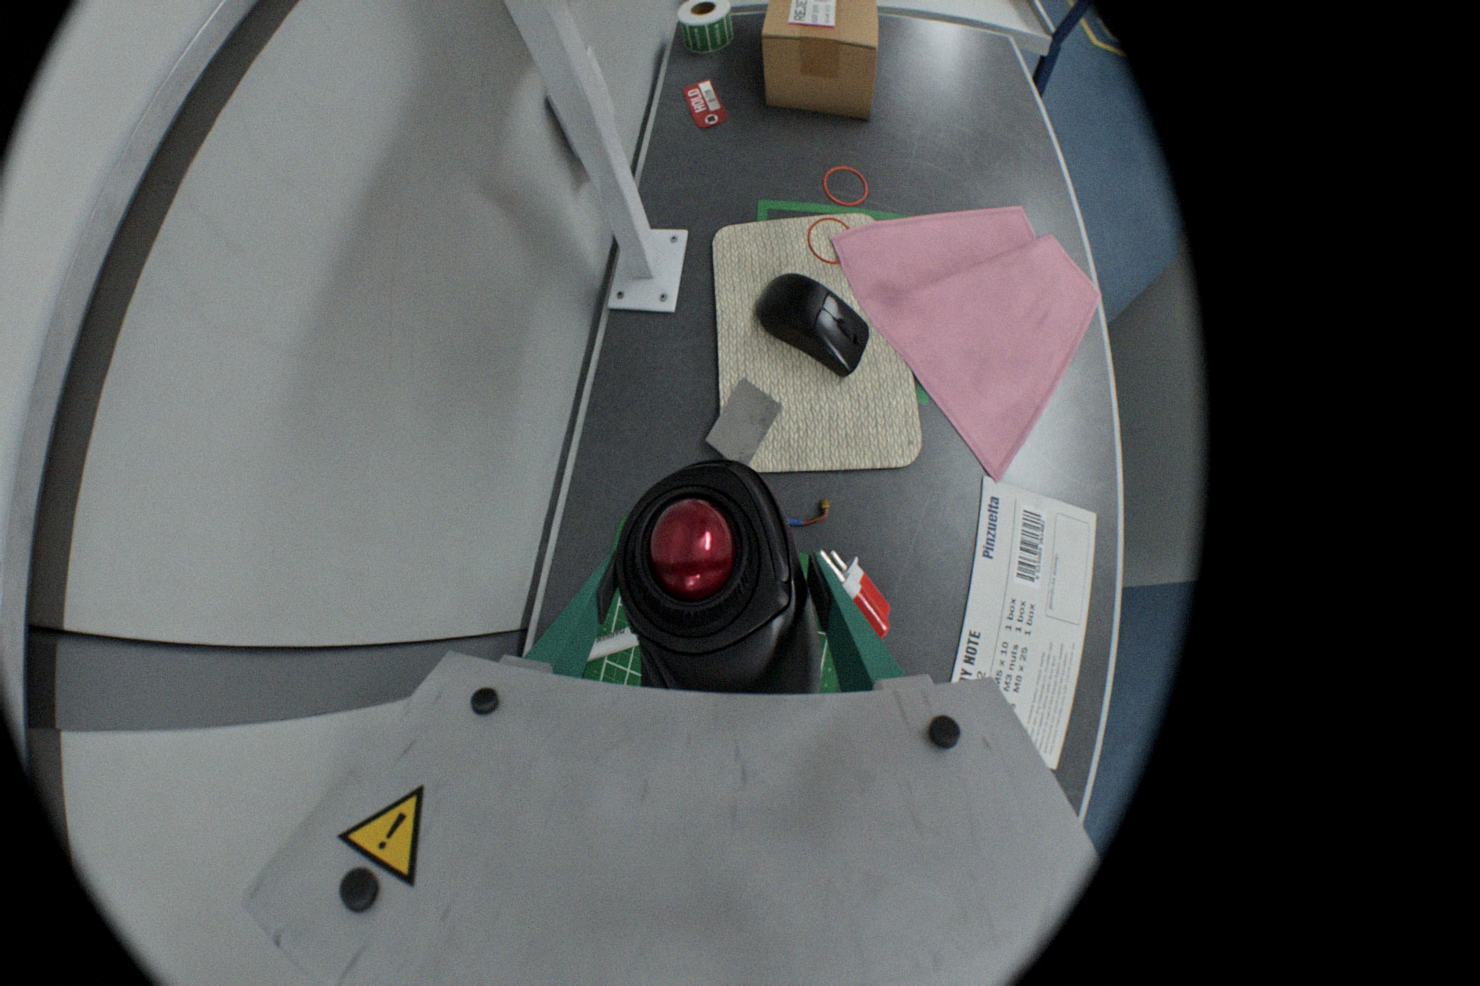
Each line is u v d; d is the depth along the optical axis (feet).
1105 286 2.340
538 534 1.537
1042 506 0.776
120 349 0.352
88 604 0.314
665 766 0.195
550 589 1.388
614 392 1.478
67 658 0.269
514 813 0.175
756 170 1.467
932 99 1.194
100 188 0.257
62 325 0.241
